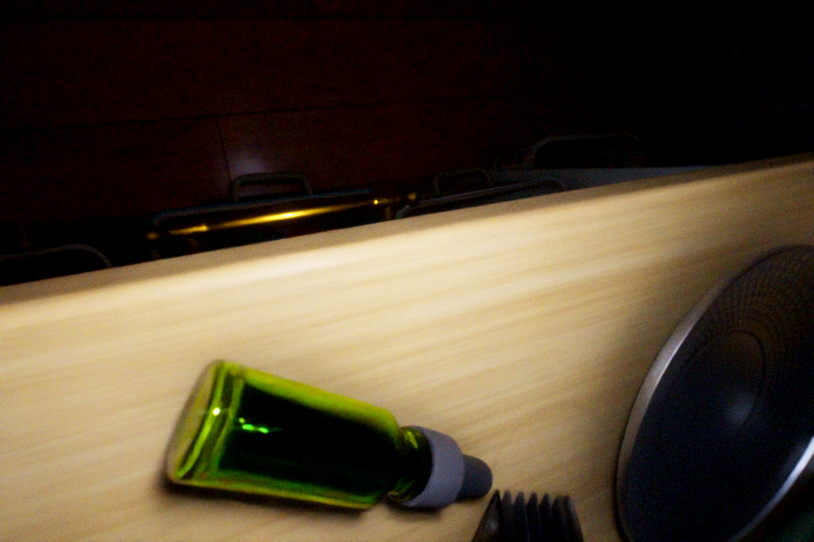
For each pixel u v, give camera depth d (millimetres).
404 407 120
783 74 1049
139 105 801
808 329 183
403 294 111
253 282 95
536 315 130
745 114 1144
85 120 775
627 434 138
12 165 750
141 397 92
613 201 133
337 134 956
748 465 196
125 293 87
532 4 1056
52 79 742
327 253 102
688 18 1238
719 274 161
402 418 121
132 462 95
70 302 84
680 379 163
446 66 1012
